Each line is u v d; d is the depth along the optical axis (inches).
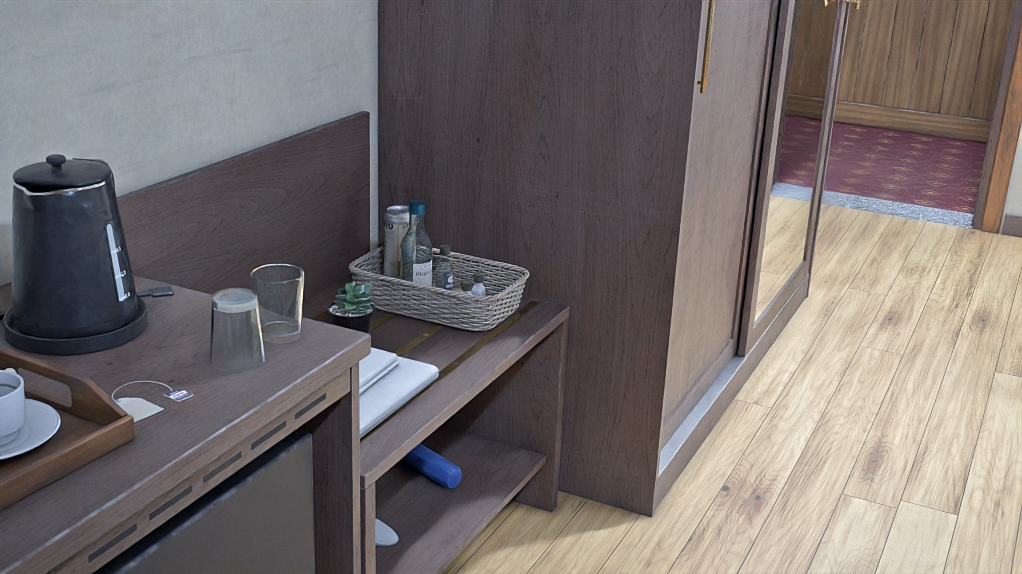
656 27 88.76
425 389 81.69
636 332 97.68
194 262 82.55
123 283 61.61
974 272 163.50
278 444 63.32
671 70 89.31
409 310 92.89
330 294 97.01
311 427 67.33
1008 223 178.43
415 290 91.68
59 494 48.30
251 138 86.88
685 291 104.77
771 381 128.89
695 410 114.52
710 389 118.88
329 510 68.78
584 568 95.46
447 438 103.12
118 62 73.44
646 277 95.69
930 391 128.26
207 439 52.98
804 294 150.57
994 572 97.39
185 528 56.01
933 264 165.83
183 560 56.34
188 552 56.57
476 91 97.07
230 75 83.34
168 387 57.42
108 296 60.81
